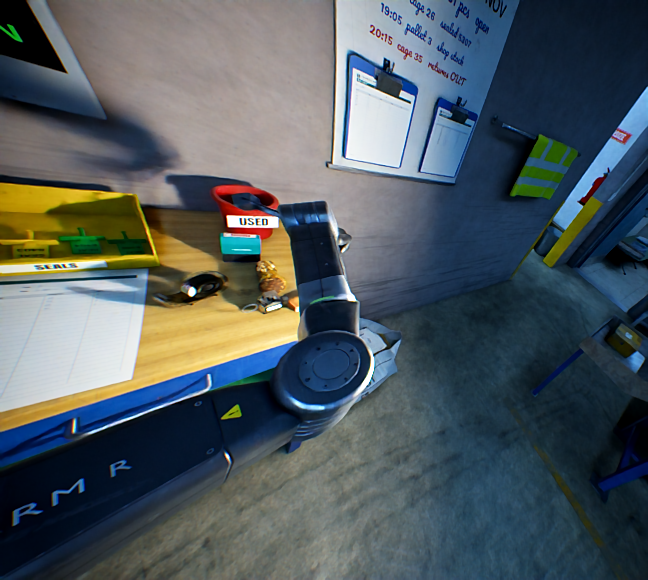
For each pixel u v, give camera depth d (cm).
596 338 180.7
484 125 131.5
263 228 87.8
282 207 46.2
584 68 150.0
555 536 146.9
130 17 66.2
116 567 101.8
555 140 165.0
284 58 78.7
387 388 160.1
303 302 37.2
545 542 143.4
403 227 144.0
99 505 21.6
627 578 150.9
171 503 23.8
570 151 180.3
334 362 31.3
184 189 85.8
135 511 22.1
